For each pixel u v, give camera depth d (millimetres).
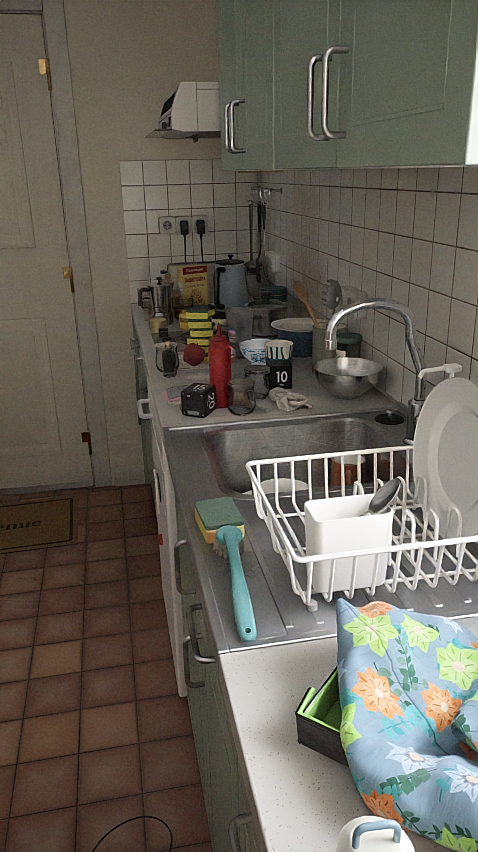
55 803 1665
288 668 796
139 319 2707
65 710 1950
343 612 743
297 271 2457
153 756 1790
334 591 912
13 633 2283
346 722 635
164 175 2882
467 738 608
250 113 1571
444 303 1399
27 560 2712
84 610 2393
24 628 2307
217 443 1537
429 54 726
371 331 1806
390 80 825
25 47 2636
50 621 2339
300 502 1202
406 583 932
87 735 1862
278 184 2610
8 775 1746
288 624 878
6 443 3164
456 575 915
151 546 2790
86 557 2722
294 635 851
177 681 1924
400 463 1391
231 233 3019
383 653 700
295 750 684
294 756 677
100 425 3208
